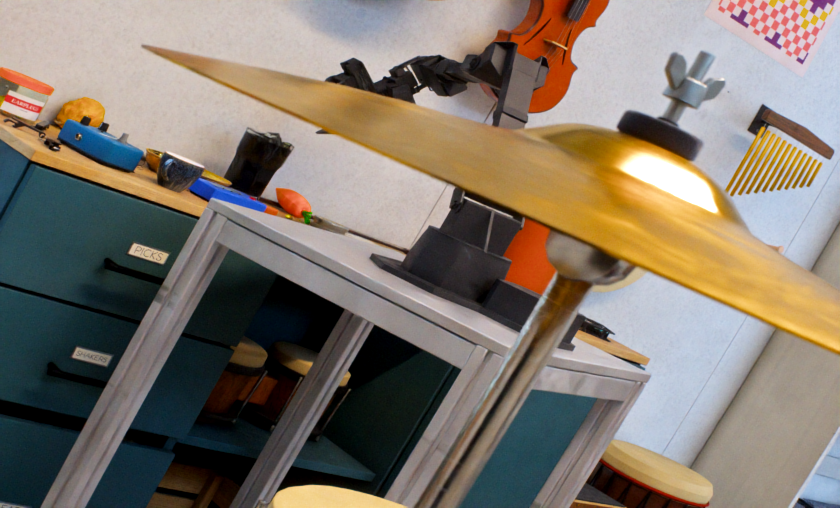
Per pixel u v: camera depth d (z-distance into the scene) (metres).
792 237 3.576
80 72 2.289
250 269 2.124
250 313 2.157
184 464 2.674
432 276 1.883
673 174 0.548
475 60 2.092
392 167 2.745
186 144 2.463
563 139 0.556
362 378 2.622
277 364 2.490
